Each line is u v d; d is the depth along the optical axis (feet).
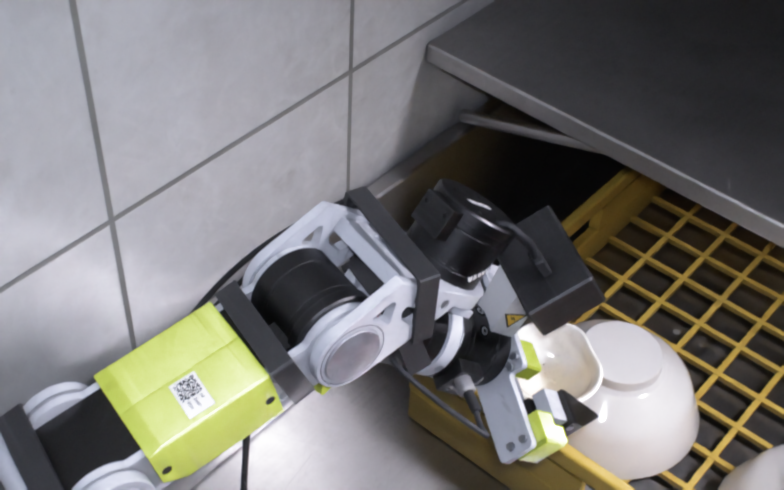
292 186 3.070
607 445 3.341
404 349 2.203
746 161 2.902
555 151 4.234
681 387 3.430
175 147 2.604
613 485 3.029
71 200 2.422
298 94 2.878
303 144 3.010
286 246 2.108
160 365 1.992
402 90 3.270
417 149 3.520
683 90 3.119
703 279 4.068
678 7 3.430
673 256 4.149
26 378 2.601
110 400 1.967
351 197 2.167
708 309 3.909
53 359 2.643
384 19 3.013
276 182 3.000
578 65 3.187
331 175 3.199
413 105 3.364
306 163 3.067
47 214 2.386
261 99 2.767
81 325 2.661
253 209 2.979
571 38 3.286
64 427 1.951
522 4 3.410
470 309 2.255
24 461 1.896
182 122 2.579
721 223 4.291
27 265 2.416
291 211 3.130
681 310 3.899
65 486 1.878
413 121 3.412
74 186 2.408
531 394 2.629
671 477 3.396
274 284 2.047
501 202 4.076
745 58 3.244
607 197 3.915
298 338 1.984
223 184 2.820
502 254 2.333
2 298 2.407
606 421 3.333
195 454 1.957
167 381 1.968
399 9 3.046
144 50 2.367
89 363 2.758
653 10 3.413
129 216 2.599
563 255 2.265
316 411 3.575
